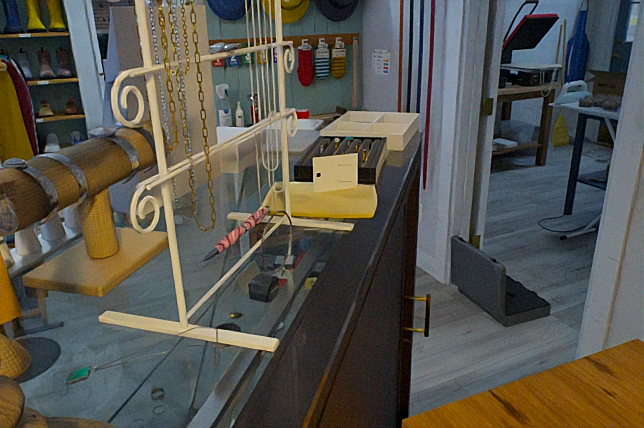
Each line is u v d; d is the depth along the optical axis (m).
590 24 5.778
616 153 1.964
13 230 0.384
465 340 2.583
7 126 2.619
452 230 2.964
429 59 2.805
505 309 2.705
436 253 3.112
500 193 4.547
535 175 4.991
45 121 3.500
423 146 3.070
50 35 3.355
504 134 5.436
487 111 2.790
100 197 0.518
